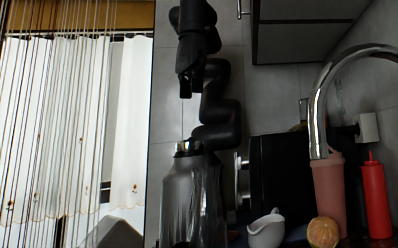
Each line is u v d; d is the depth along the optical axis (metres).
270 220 0.804
